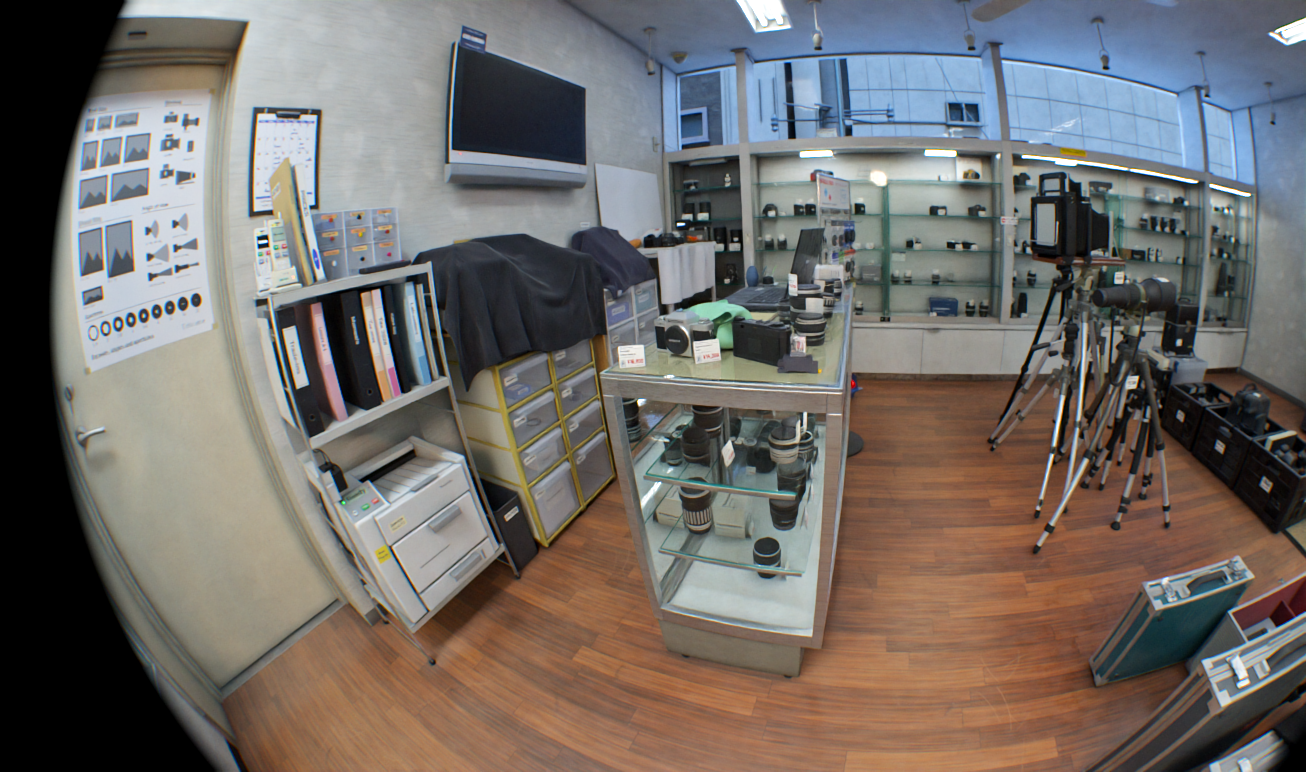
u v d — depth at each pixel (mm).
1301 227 1155
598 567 1319
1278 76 851
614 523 1587
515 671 806
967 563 1211
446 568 883
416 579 768
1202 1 807
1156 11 1129
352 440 899
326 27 615
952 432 2185
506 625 975
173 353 368
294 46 531
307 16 530
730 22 2290
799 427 845
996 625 910
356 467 884
